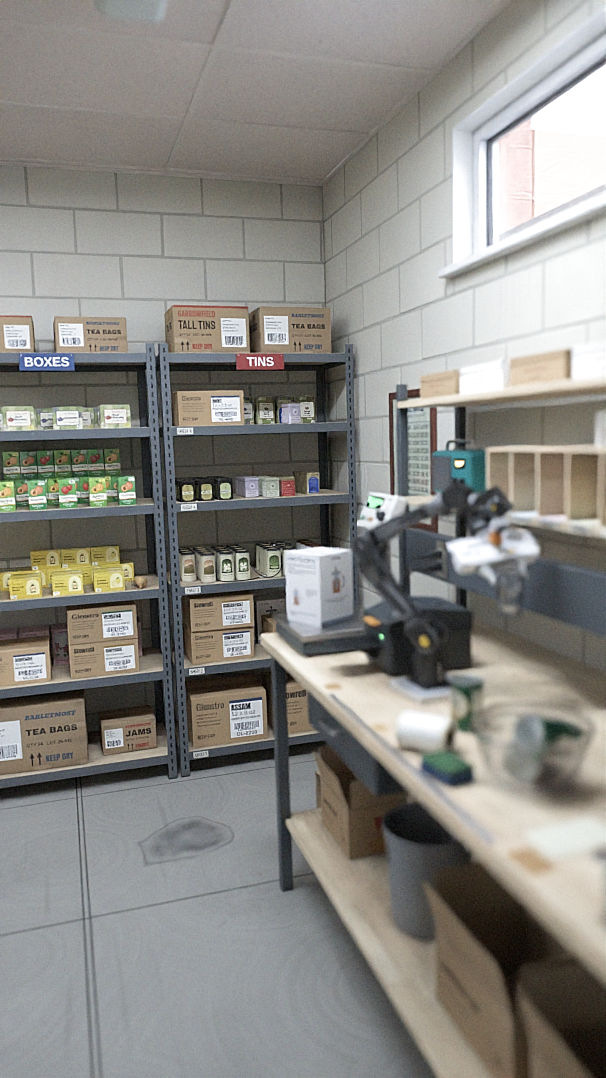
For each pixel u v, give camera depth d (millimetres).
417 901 2014
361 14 2430
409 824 2200
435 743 1588
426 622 1966
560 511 1946
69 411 3475
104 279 3786
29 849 3069
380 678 2134
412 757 1604
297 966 2340
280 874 2735
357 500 3868
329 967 2331
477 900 1831
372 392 3595
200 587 3615
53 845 3094
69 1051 2039
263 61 2715
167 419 3488
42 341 3734
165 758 3652
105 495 3473
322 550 2521
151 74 2782
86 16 2394
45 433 3346
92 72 2754
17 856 3020
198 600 3652
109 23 2438
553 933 1765
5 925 2586
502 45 2426
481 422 2692
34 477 3610
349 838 2418
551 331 2286
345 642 2190
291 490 3722
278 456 4134
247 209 3951
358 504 3863
